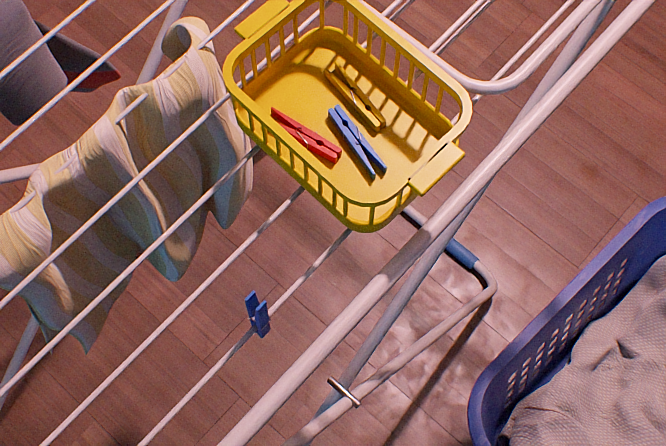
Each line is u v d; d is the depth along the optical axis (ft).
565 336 5.486
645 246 5.166
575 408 5.118
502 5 6.395
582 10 2.746
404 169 2.607
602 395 5.257
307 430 3.545
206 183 3.346
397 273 2.499
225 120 2.989
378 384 4.055
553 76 3.242
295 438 3.473
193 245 3.390
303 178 2.532
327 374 5.400
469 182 2.596
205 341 5.478
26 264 2.618
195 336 5.489
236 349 2.424
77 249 2.979
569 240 5.721
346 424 5.288
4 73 2.749
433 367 5.415
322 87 2.710
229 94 2.719
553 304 4.699
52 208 2.735
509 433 5.141
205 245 5.713
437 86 6.147
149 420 5.299
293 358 5.437
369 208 2.561
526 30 6.315
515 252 5.692
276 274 5.639
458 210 2.573
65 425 2.348
